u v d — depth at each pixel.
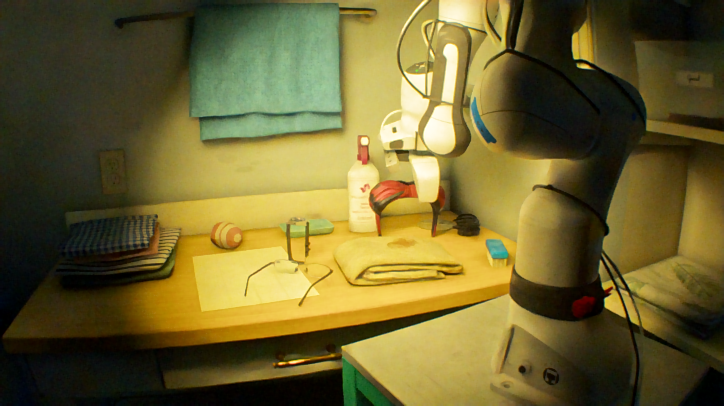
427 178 0.969
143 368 0.708
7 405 1.114
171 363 0.720
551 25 0.440
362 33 1.235
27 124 1.001
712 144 0.858
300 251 1.053
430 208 1.373
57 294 0.776
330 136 1.274
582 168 0.496
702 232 0.913
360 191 1.159
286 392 1.250
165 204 1.141
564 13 0.441
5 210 1.023
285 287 0.852
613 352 0.458
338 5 1.093
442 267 0.880
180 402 1.192
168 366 0.720
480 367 0.586
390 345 0.657
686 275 0.835
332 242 1.114
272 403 1.246
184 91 1.128
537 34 0.443
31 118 1.002
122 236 0.886
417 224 1.239
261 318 0.730
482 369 0.580
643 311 0.752
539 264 0.500
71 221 1.066
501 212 1.169
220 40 1.025
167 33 1.078
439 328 0.702
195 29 1.001
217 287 0.848
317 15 1.080
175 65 1.105
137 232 0.929
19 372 1.115
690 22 0.849
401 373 0.584
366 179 1.153
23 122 0.996
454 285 0.846
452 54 0.742
